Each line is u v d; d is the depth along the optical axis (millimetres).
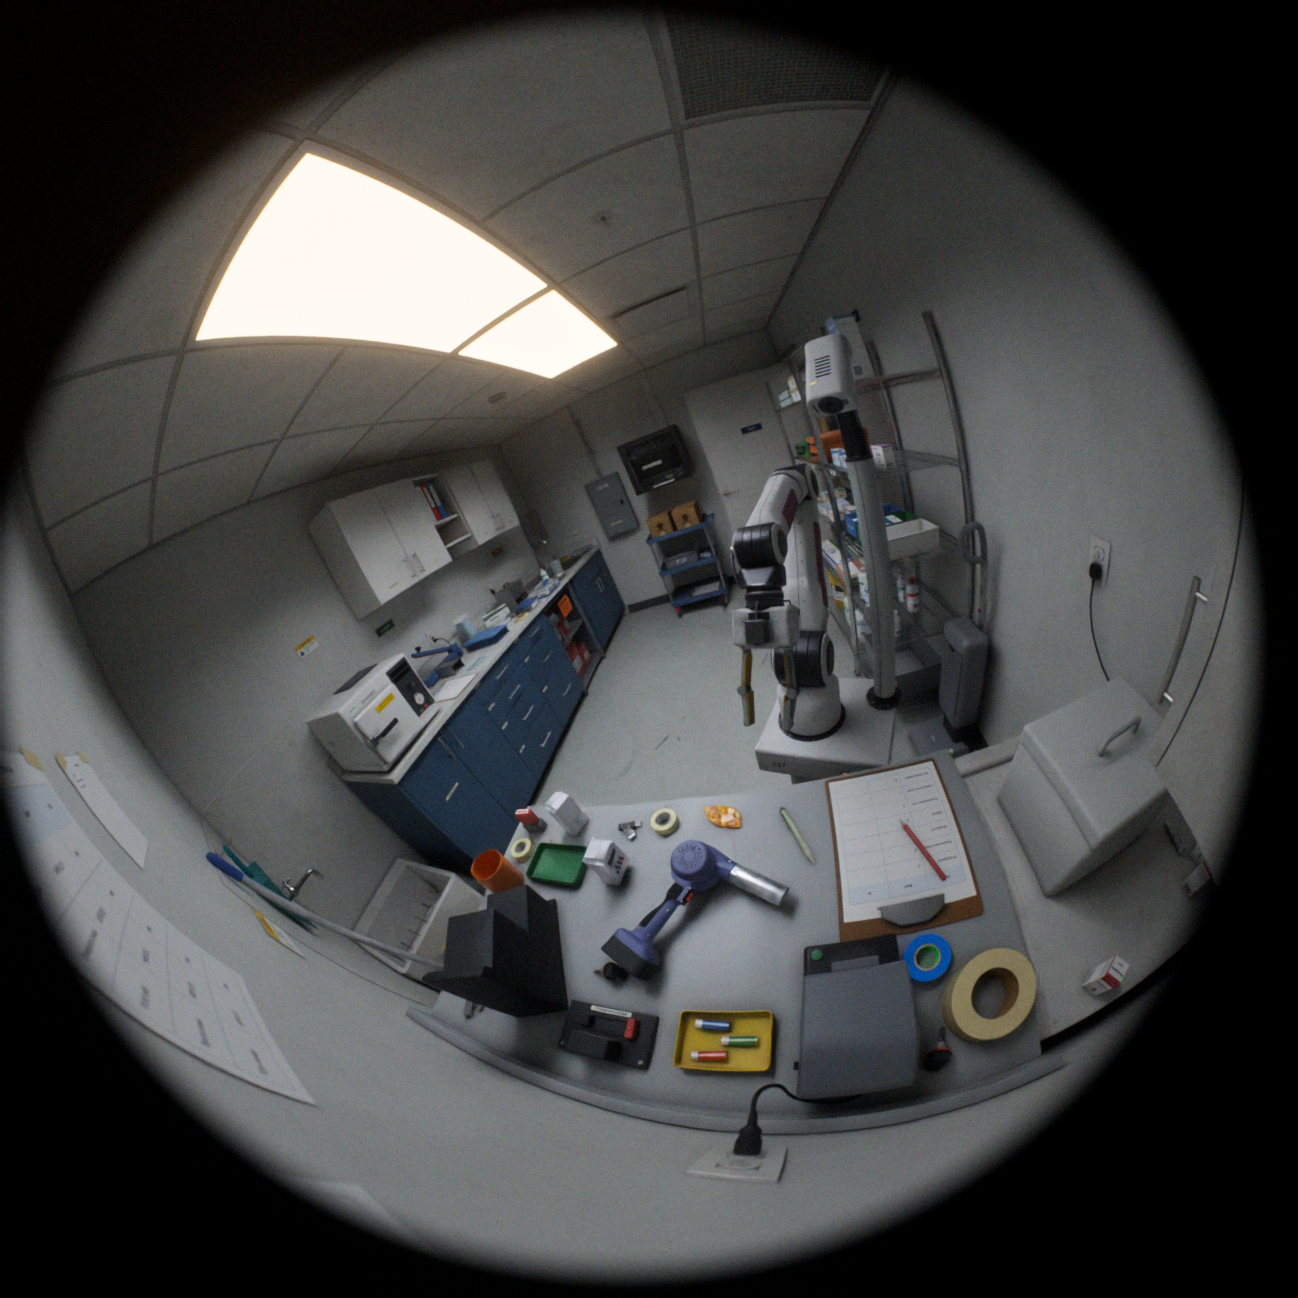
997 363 484
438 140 201
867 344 1091
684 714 2403
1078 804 210
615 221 716
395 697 1439
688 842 547
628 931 471
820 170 436
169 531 778
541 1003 384
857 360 842
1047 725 316
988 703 1074
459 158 276
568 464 3599
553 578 3218
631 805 784
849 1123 120
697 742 2128
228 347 389
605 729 2606
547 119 231
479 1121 115
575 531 3987
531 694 2384
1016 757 365
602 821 773
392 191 289
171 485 602
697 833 655
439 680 2163
